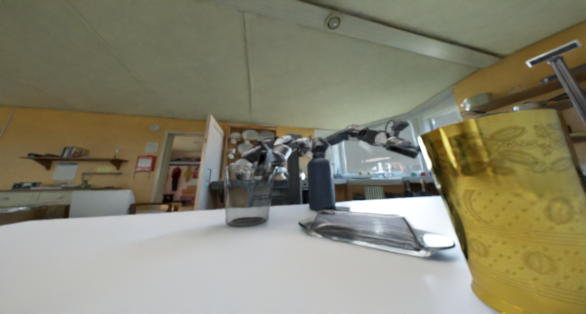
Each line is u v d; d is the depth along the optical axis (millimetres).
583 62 1228
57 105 2064
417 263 144
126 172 2159
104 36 1274
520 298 83
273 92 2020
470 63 1695
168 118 2483
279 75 1753
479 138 97
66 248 193
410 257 155
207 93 1979
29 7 1073
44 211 1446
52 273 138
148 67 1574
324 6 1132
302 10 1142
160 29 1244
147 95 1962
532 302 80
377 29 1295
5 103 1980
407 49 1499
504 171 89
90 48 1363
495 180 92
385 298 102
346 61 1617
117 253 176
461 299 100
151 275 132
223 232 245
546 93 1383
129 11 1121
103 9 1103
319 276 127
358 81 1902
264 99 2148
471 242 102
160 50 1410
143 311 95
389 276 125
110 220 344
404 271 132
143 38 1303
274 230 251
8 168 1882
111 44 1338
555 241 78
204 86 1861
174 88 1869
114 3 1074
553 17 1195
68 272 139
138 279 127
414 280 120
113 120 2288
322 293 107
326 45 1439
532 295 80
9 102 1965
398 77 1870
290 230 249
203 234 237
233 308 96
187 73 1667
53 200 1633
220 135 2299
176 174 4657
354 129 742
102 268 145
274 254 167
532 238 81
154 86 1823
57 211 1619
